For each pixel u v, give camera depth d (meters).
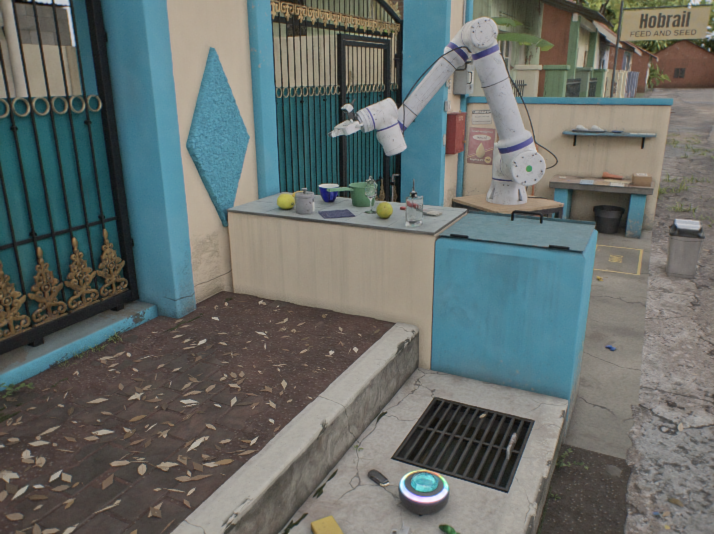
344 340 2.302
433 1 5.028
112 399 1.897
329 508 1.682
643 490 2.045
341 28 4.398
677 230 4.102
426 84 2.651
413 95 2.672
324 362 2.125
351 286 2.532
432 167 5.447
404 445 1.972
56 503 1.434
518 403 2.215
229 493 1.464
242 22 2.718
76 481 1.511
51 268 2.205
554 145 5.608
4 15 5.925
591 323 3.411
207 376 2.039
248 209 2.690
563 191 5.343
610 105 5.300
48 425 1.755
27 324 2.112
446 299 2.348
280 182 3.894
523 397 2.256
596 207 5.443
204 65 2.531
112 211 2.421
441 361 2.438
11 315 2.052
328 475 1.822
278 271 2.687
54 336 2.237
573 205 5.684
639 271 4.302
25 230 2.090
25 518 1.381
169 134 2.337
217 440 1.677
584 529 1.863
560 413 2.148
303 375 2.035
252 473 1.538
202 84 2.523
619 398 2.619
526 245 2.156
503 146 2.616
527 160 2.602
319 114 4.264
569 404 2.277
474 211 2.642
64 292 2.247
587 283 2.290
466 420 2.231
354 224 2.430
